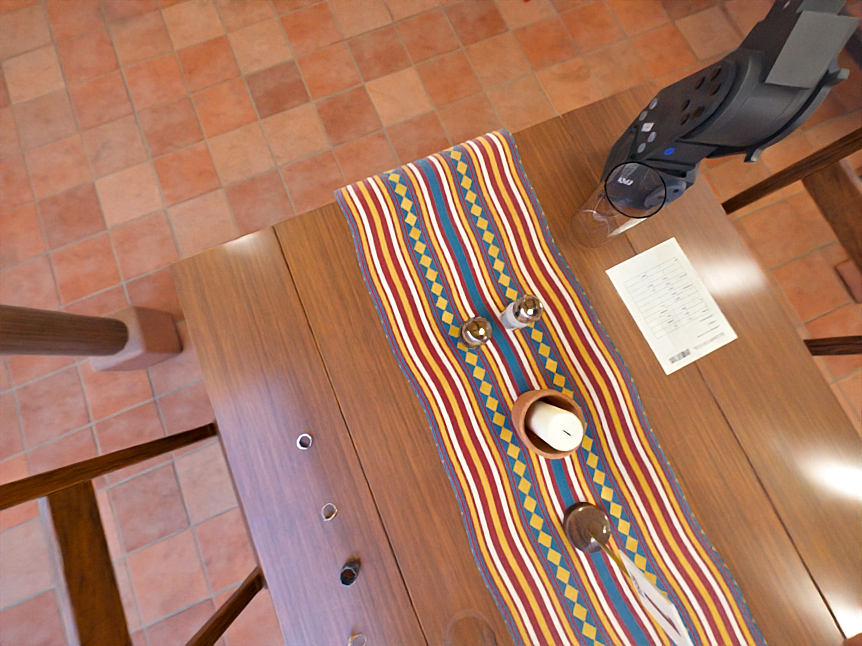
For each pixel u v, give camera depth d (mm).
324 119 1259
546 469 352
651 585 223
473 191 401
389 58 1304
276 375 366
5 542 1013
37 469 1047
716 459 356
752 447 358
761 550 342
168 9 1330
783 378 370
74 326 817
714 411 364
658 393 366
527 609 329
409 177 394
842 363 1127
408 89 1282
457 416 359
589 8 1353
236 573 1005
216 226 1184
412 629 327
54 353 798
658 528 343
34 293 1138
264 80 1283
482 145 403
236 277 383
